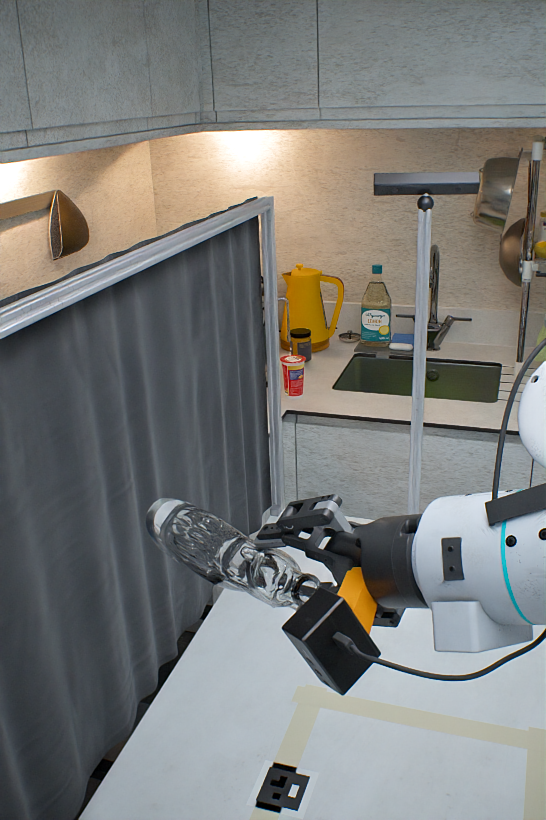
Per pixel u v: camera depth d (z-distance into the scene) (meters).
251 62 2.016
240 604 1.313
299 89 2.006
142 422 1.027
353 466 2.057
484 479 1.954
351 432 2.020
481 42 1.830
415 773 0.971
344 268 2.533
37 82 1.384
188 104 2.003
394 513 2.074
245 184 2.526
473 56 1.848
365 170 2.390
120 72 1.659
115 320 0.946
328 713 1.074
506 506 0.521
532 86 1.833
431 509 0.577
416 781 0.959
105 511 0.953
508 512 0.518
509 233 2.100
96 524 0.921
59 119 1.462
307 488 2.128
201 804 0.939
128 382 0.992
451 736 1.025
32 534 0.809
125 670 1.030
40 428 0.812
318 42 1.947
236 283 1.318
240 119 2.100
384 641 1.211
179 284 1.097
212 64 2.050
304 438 2.070
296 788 0.956
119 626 1.005
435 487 2.006
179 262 1.091
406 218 2.408
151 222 2.645
